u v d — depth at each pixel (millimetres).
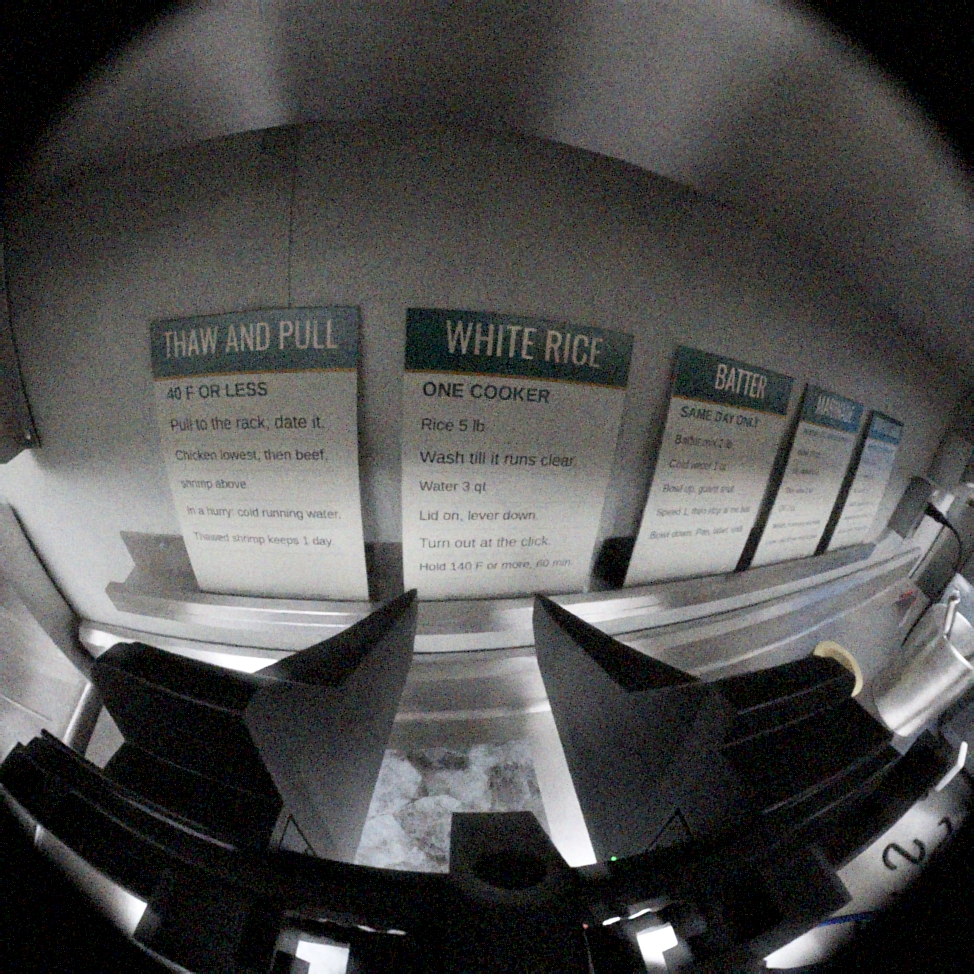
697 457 257
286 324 174
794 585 455
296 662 56
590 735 64
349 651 64
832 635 492
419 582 254
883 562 541
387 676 75
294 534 222
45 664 224
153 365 161
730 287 203
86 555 222
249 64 56
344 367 190
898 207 64
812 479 300
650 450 265
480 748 345
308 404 194
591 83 81
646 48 53
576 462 239
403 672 88
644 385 235
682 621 416
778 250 189
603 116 105
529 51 67
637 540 276
